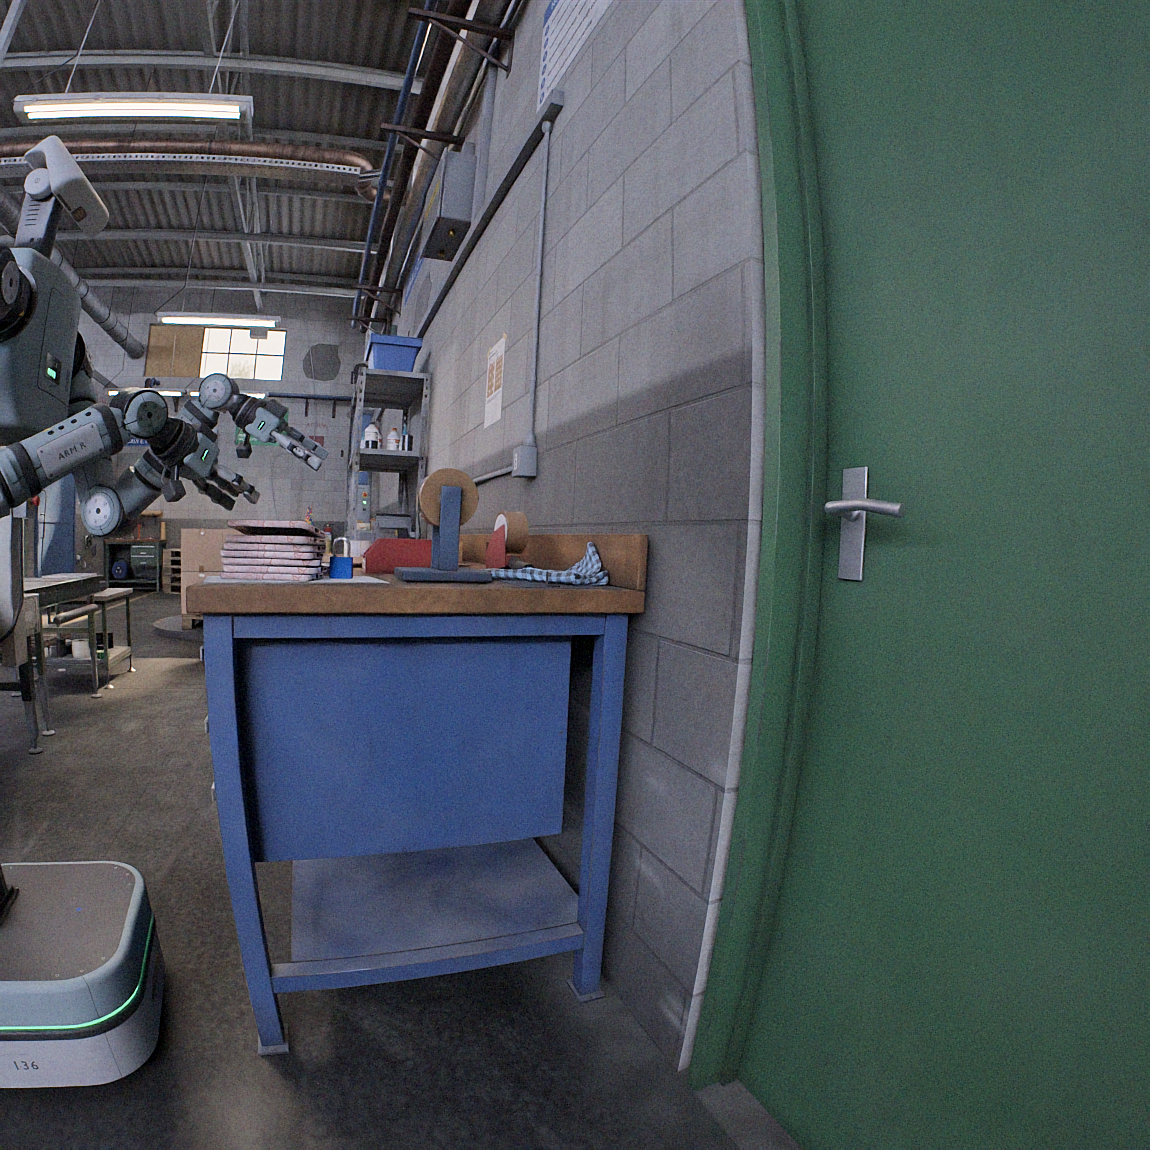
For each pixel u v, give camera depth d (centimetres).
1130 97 31.6
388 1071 88.5
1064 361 45.2
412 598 90.1
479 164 223.7
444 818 102.6
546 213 156.7
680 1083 88.9
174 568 889.8
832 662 77.5
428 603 91.2
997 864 52.1
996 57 43.0
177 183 618.0
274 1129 70.9
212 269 852.1
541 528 158.2
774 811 82.8
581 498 134.5
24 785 172.4
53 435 55.7
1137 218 34.9
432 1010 106.6
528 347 169.5
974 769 56.3
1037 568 50.1
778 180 71.8
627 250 112.4
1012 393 51.3
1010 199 47.0
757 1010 86.0
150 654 417.0
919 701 63.9
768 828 82.8
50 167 60.1
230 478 80.2
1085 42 33.4
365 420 586.1
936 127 53.3
